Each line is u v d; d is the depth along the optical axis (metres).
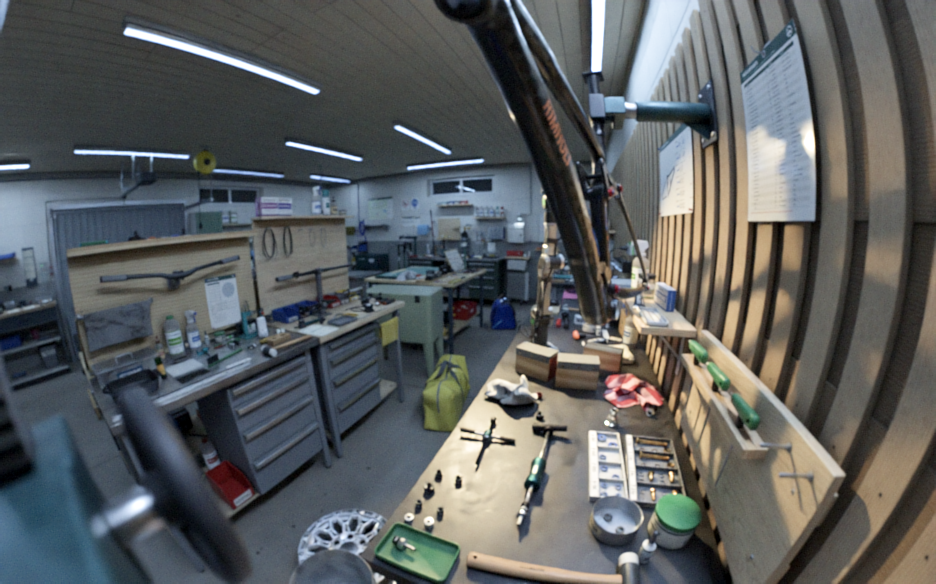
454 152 4.877
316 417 1.692
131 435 0.118
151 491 0.093
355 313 2.114
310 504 1.456
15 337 1.740
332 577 0.383
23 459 0.051
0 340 1.538
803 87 0.231
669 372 0.924
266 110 2.480
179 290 1.339
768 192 0.369
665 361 0.988
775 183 0.345
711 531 0.396
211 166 3.219
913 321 0.113
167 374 1.080
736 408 0.360
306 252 2.227
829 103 0.198
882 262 0.151
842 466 0.166
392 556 0.444
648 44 1.192
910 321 0.117
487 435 0.783
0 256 1.606
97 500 0.072
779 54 0.260
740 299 0.494
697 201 0.740
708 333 0.596
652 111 0.631
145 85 1.435
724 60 0.475
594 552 0.426
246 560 0.094
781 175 0.326
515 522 0.521
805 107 0.238
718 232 0.638
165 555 0.882
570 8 1.266
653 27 1.046
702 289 0.705
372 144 4.175
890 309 0.138
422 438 2.139
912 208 0.110
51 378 2.052
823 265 0.252
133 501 0.086
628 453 0.661
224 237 1.492
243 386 1.216
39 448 0.060
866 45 0.110
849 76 0.157
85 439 1.427
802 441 0.221
